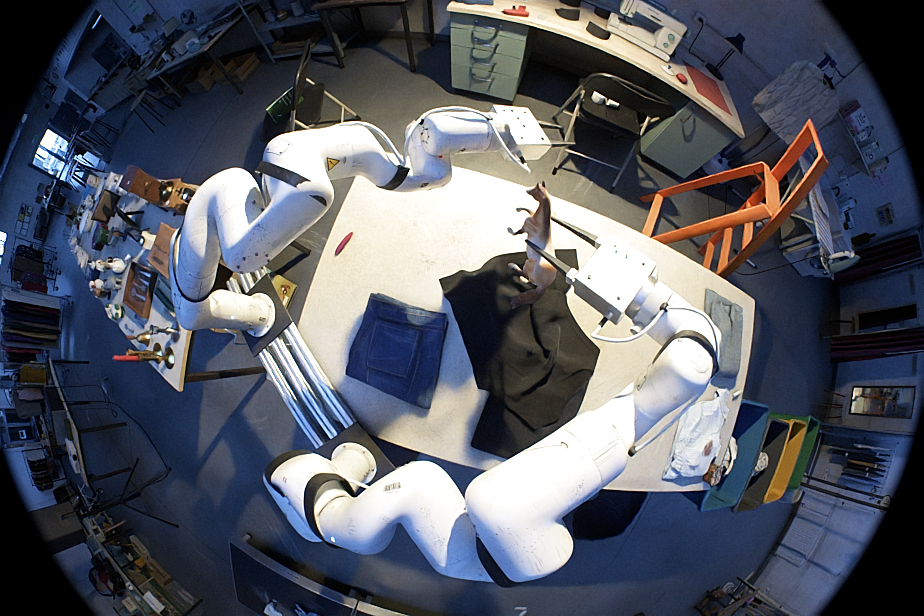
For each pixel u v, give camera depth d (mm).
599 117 1164
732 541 1201
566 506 208
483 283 702
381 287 756
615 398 354
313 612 1016
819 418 1302
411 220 778
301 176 289
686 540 1260
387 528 251
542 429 692
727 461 838
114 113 2105
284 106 1122
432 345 713
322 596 1049
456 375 729
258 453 1387
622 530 966
